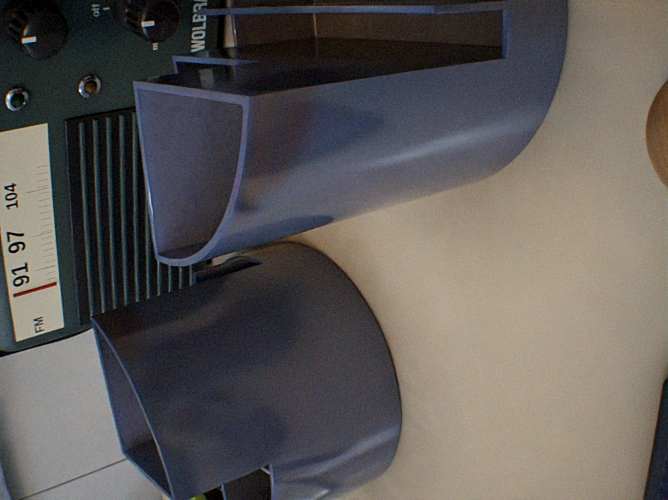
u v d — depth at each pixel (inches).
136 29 13.60
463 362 12.89
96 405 27.96
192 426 12.15
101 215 16.37
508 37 8.87
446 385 13.40
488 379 12.49
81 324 17.52
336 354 13.86
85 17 13.89
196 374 12.52
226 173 10.04
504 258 11.55
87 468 28.77
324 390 13.56
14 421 25.93
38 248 15.82
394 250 13.64
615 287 10.00
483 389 12.64
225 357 12.89
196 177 9.78
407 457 14.91
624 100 9.18
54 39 12.54
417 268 13.25
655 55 8.65
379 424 14.33
